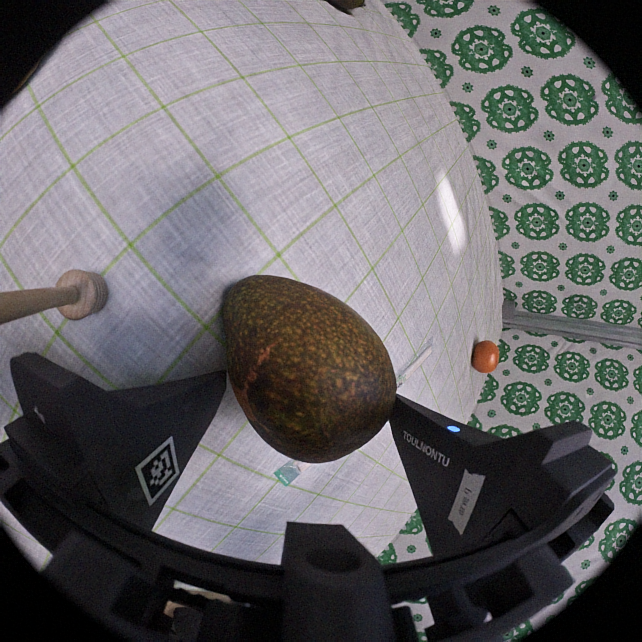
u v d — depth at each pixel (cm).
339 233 16.6
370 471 23.4
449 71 23.4
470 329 36.5
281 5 9.2
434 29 17.4
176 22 5.7
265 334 8.2
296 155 13.6
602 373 28.7
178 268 10.6
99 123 6.1
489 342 37.0
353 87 15.5
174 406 6.2
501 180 34.2
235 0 6.9
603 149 13.4
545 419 34.2
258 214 12.8
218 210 11.4
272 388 7.7
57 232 6.3
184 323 11.2
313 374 7.5
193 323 11.5
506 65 15.9
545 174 26.1
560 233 31.3
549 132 19.9
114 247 8.4
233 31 8.3
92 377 8.2
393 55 18.7
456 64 21.4
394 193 19.9
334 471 19.6
